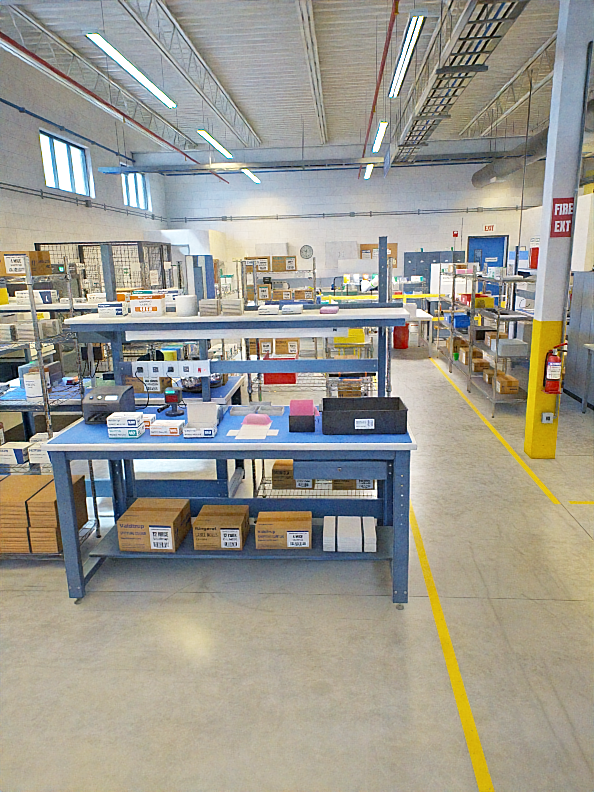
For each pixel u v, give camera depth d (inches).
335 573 130.65
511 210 571.96
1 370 307.03
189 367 134.38
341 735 87.09
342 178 575.92
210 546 130.56
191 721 90.48
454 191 571.46
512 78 385.85
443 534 147.45
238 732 88.14
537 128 553.25
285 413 129.87
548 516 156.15
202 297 141.98
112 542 135.90
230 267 578.75
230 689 96.77
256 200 586.78
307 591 123.97
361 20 285.83
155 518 130.46
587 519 153.99
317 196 581.64
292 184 580.64
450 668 100.25
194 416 116.83
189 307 122.40
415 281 447.87
